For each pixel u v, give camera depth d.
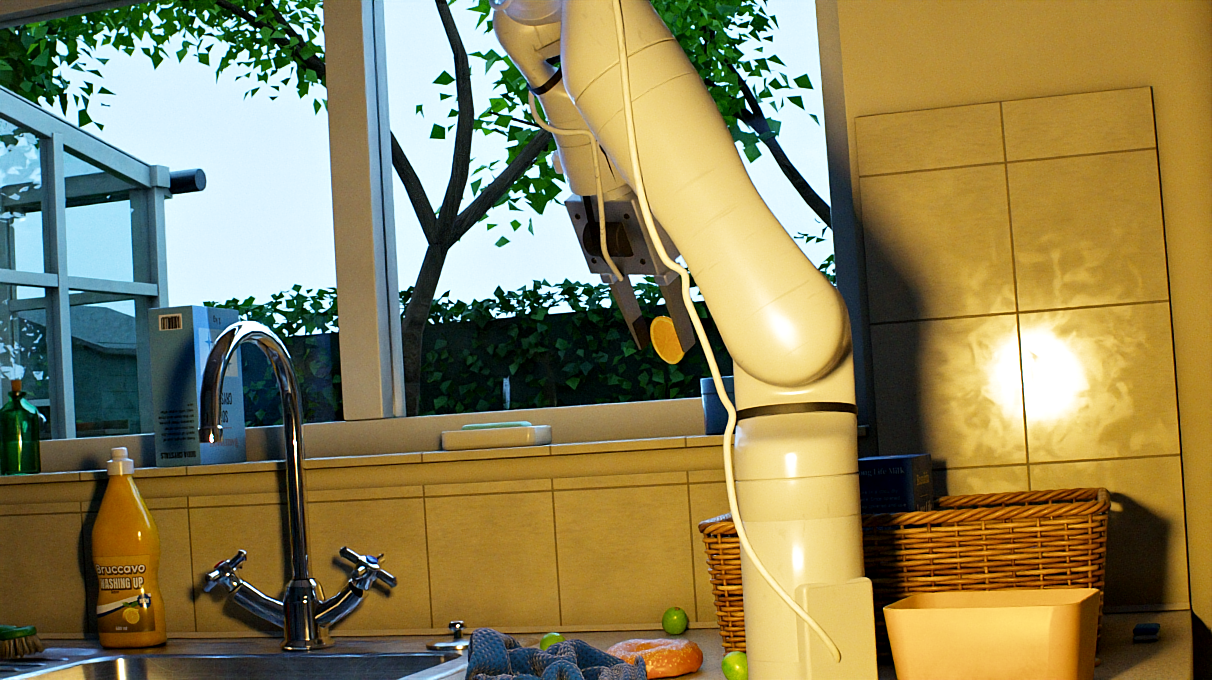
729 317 1.296
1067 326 1.766
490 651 1.401
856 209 1.846
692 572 1.882
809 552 1.289
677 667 1.518
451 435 1.989
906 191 1.821
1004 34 1.802
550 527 1.933
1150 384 1.738
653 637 1.825
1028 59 1.793
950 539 1.493
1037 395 1.774
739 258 1.293
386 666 1.808
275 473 2.051
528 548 1.940
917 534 1.501
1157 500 1.733
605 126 1.329
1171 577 1.726
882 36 1.842
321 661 1.832
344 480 2.022
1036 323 1.776
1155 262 1.740
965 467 1.794
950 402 1.801
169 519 2.084
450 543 1.970
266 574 2.041
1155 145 1.743
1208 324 1.731
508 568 1.947
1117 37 1.765
